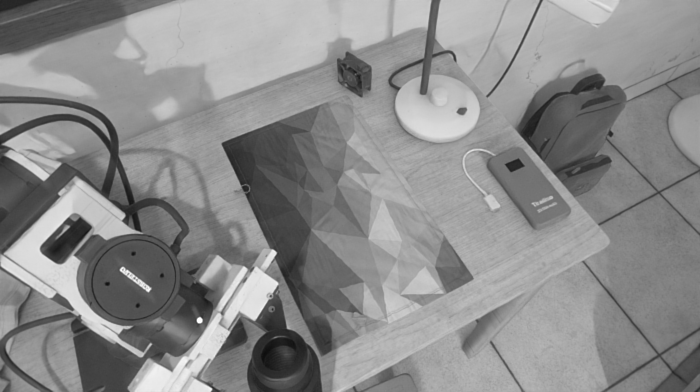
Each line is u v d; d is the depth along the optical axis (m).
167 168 0.806
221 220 0.756
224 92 0.889
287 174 0.799
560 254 0.726
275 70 0.906
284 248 0.730
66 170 0.348
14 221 0.326
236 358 0.647
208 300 0.458
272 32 0.836
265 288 0.477
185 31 0.756
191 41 0.774
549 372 1.349
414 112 0.836
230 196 0.778
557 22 1.223
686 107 1.810
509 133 0.845
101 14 0.665
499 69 1.265
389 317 0.676
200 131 0.847
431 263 0.718
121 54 0.734
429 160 0.815
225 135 0.842
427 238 0.738
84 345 0.645
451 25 1.041
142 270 0.334
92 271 0.315
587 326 1.416
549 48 1.301
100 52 0.716
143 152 0.823
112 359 0.635
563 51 1.348
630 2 1.314
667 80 1.907
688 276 1.496
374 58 0.940
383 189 0.784
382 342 0.659
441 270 0.712
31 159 0.367
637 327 1.416
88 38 0.691
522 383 1.334
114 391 0.615
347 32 0.917
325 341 0.658
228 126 0.853
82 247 0.326
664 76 1.853
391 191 0.782
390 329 0.668
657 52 1.651
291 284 0.701
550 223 0.743
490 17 1.082
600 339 1.396
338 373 0.638
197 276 0.472
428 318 0.676
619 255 1.533
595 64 1.501
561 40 1.298
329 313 0.678
